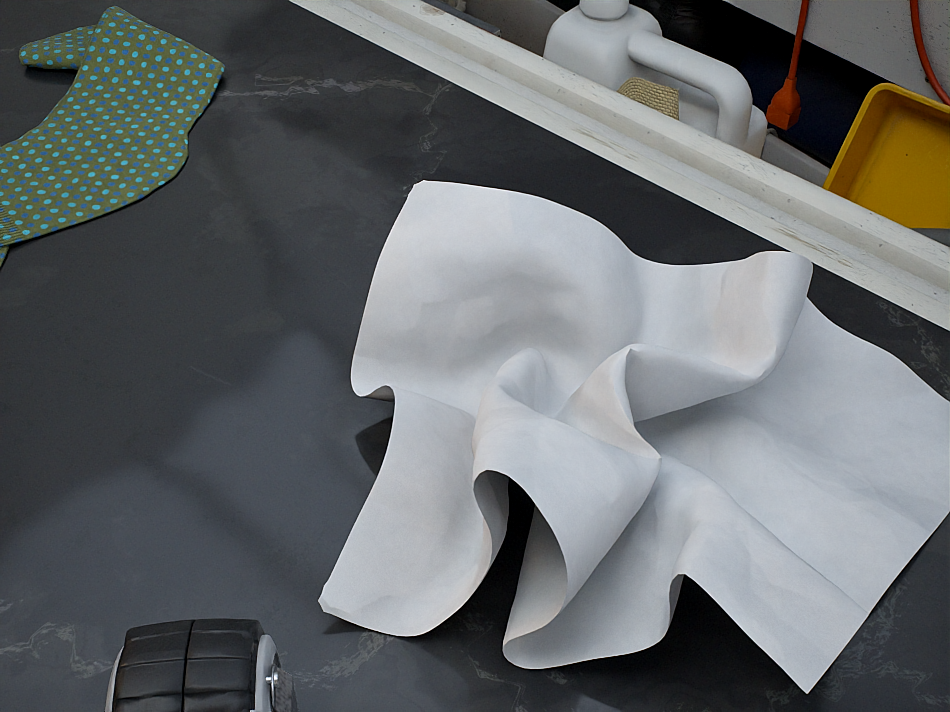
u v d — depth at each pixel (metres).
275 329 0.611
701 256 0.657
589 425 0.507
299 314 0.619
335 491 0.536
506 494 0.493
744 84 1.038
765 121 1.091
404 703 0.463
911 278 0.782
